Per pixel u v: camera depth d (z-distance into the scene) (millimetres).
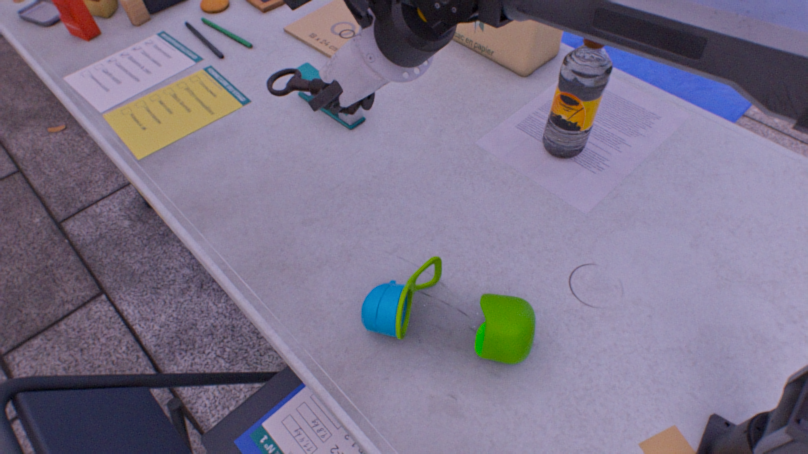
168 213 730
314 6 1062
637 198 720
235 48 977
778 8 245
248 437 814
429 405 553
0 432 491
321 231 702
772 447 390
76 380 613
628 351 583
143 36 1011
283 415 833
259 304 635
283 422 826
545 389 559
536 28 820
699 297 622
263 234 702
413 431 537
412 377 572
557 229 691
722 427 525
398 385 567
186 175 775
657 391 554
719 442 491
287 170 775
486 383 565
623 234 683
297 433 815
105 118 861
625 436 527
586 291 632
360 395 562
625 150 778
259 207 732
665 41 268
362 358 588
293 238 696
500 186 742
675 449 518
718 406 543
